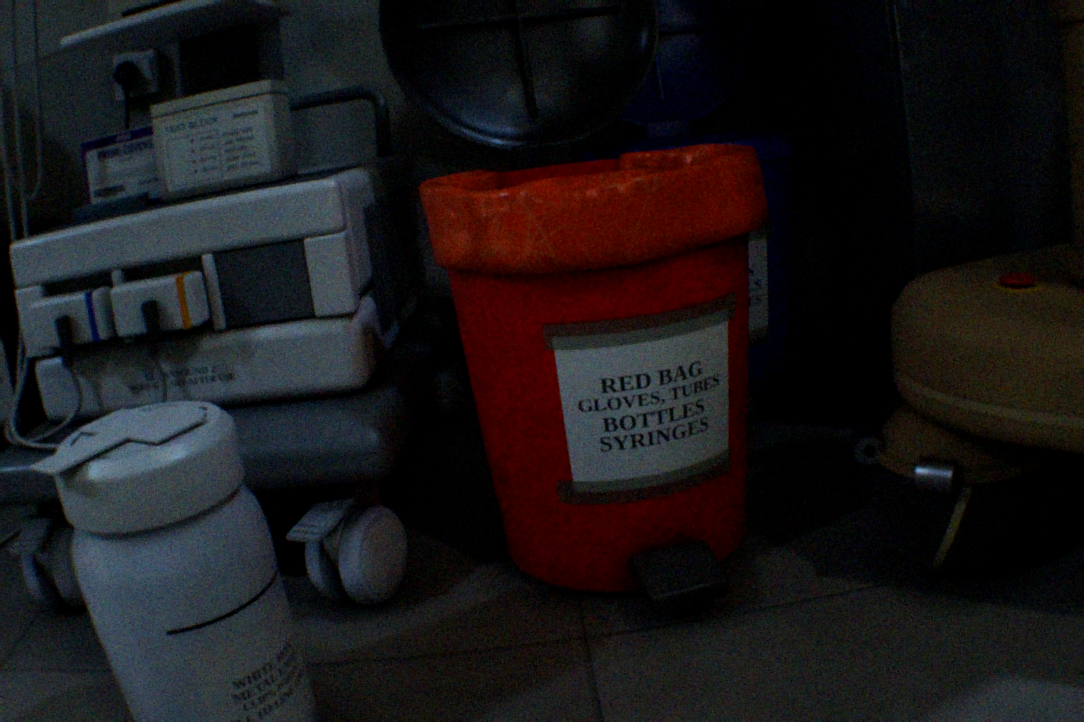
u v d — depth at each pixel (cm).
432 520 104.8
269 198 85.0
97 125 143.9
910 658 67.3
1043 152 104.3
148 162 99.8
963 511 70.5
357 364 89.8
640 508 80.0
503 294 76.4
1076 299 66.8
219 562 55.5
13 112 141.2
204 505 55.1
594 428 77.5
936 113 102.1
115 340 90.5
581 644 76.8
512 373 78.9
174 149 89.8
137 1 87.8
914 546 74.8
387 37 95.6
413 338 111.7
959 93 101.7
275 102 91.2
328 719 68.5
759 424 122.7
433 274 156.2
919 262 106.8
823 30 122.9
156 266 88.7
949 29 99.5
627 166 96.8
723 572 77.8
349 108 147.8
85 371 89.3
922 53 100.1
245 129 90.1
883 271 117.1
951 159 103.7
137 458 52.4
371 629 82.2
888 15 100.5
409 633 81.1
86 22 138.6
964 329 65.8
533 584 88.1
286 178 94.5
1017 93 102.1
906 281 110.0
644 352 75.4
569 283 73.6
